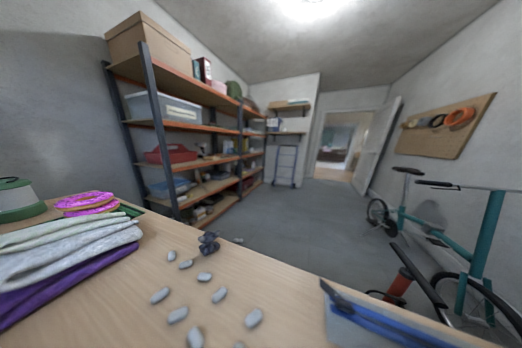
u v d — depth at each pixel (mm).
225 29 1262
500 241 741
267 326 157
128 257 245
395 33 1268
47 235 219
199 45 1432
